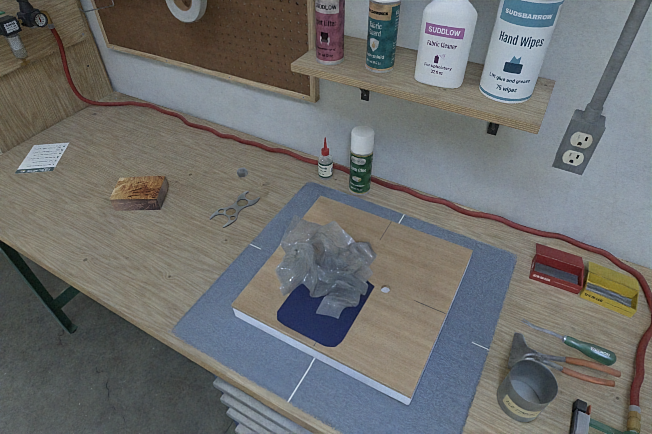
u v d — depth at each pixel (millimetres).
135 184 1264
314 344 871
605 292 1010
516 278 1054
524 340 906
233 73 1365
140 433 1620
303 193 1292
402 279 975
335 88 1234
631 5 772
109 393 1734
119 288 1041
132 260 1106
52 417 1660
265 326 925
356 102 1228
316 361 900
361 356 849
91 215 1231
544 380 806
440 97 865
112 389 1746
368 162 1205
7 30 1283
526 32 746
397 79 924
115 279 1062
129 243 1150
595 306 990
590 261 1090
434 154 1206
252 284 983
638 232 1041
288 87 1288
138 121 1603
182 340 938
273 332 924
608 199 1029
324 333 880
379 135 1261
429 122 1150
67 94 1621
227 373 883
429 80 896
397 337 874
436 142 1178
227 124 1575
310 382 867
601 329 946
